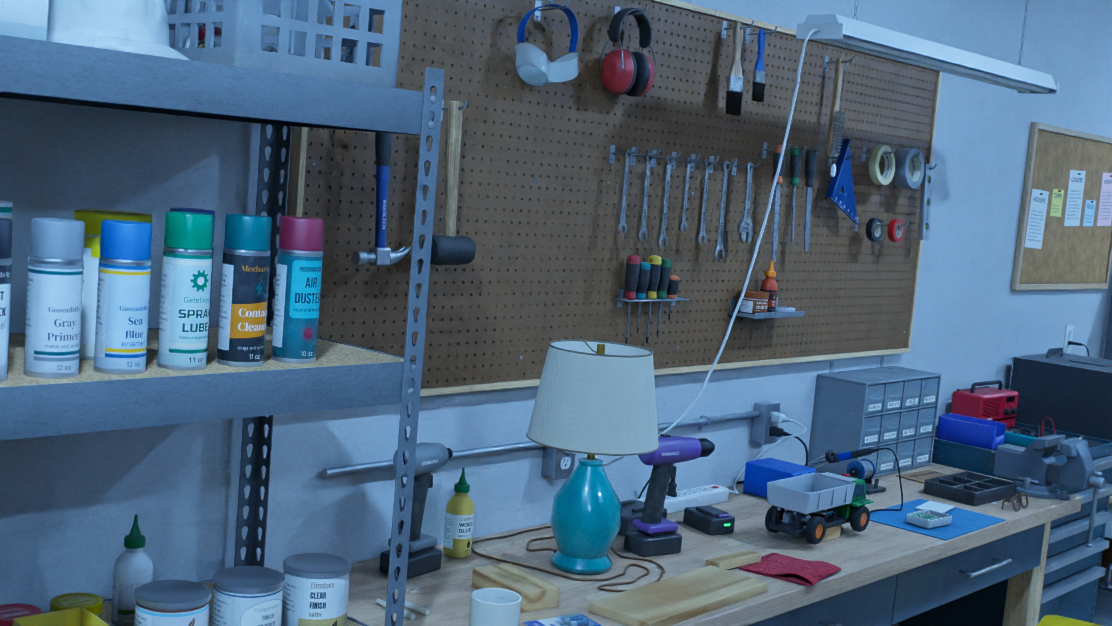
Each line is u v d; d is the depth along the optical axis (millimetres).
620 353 2790
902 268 4098
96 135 2118
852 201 3723
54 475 2144
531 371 2914
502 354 2839
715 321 3402
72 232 1680
